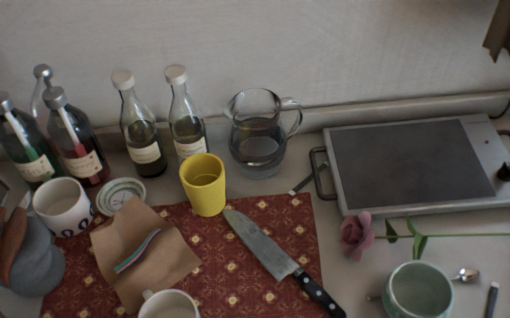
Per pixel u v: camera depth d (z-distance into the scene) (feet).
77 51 2.999
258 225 3.063
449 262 2.826
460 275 2.754
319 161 3.365
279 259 2.870
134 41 2.973
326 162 3.338
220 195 2.982
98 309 2.773
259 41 3.034
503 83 3.438
